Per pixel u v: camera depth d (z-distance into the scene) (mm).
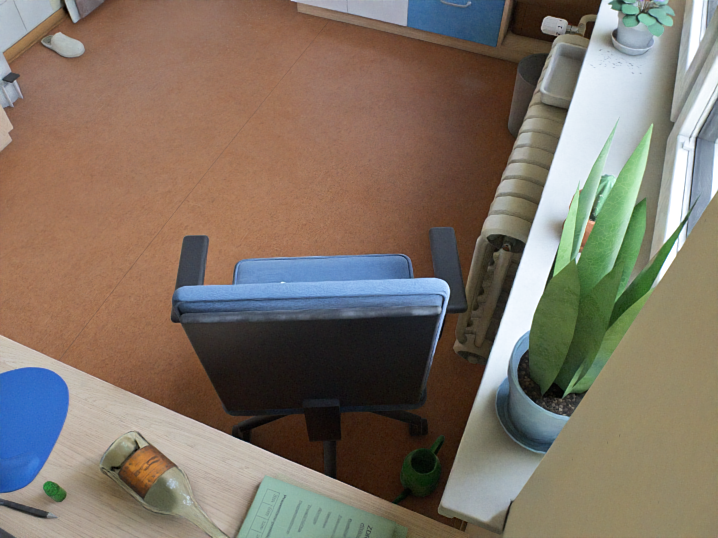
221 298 938
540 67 2538
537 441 860
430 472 1621
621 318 619
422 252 2238
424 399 1409
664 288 401
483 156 2542
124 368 1952
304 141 2593
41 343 2004
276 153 2548
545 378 767
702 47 1105
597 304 633
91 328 2040
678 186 1013
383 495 1718
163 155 2542
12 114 2708
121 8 3232
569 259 649
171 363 1964
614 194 595
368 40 3042
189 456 1016
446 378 1937
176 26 3121
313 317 941
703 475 240
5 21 2863
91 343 2006
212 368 1081
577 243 677
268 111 2710
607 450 410
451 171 2488
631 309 603
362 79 2850
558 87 1639
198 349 1014
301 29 3100
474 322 1806
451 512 825
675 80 1386
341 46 3010
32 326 2043
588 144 1251
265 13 3191
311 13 3176
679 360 321
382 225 2315
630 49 1425
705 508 227
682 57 1297
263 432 1828
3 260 2211
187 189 2425
